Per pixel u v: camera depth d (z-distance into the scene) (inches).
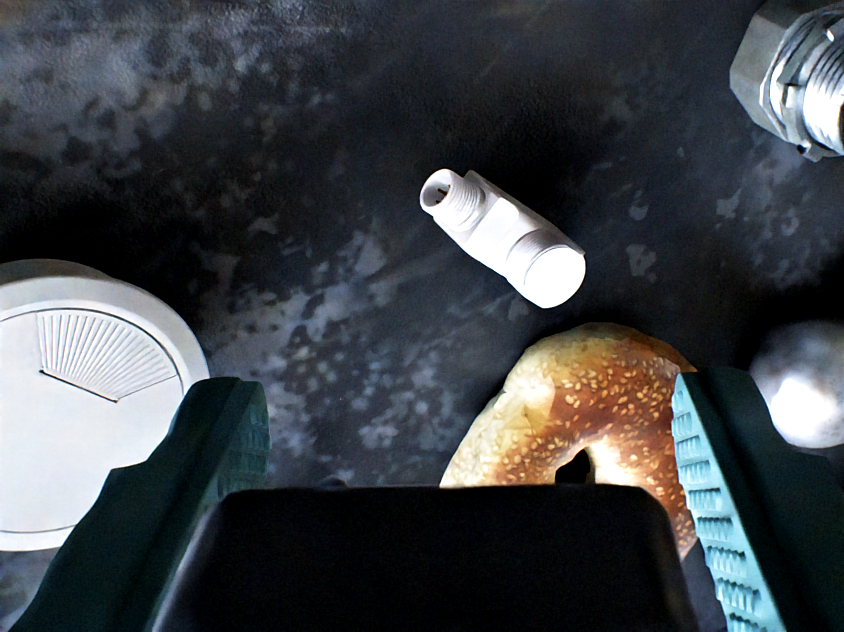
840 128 13.20
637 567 3.06
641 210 14.67
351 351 13.93
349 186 12.91
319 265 13.22
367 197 13.06
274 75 11.98
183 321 11.78
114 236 12.10
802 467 6.43
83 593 5.52
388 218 13.29
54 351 11.27
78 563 5.77
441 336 14.35
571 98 13.51
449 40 12.57
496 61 12.91
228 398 7.68
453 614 2.89
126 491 6.48
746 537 5.84
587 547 3.16
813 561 5.52
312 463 14.47
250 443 7.54
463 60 12.75
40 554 13.52
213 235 12.54
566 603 2.91
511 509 3.36
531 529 3.26
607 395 14.62
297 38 11.90
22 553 13.42
